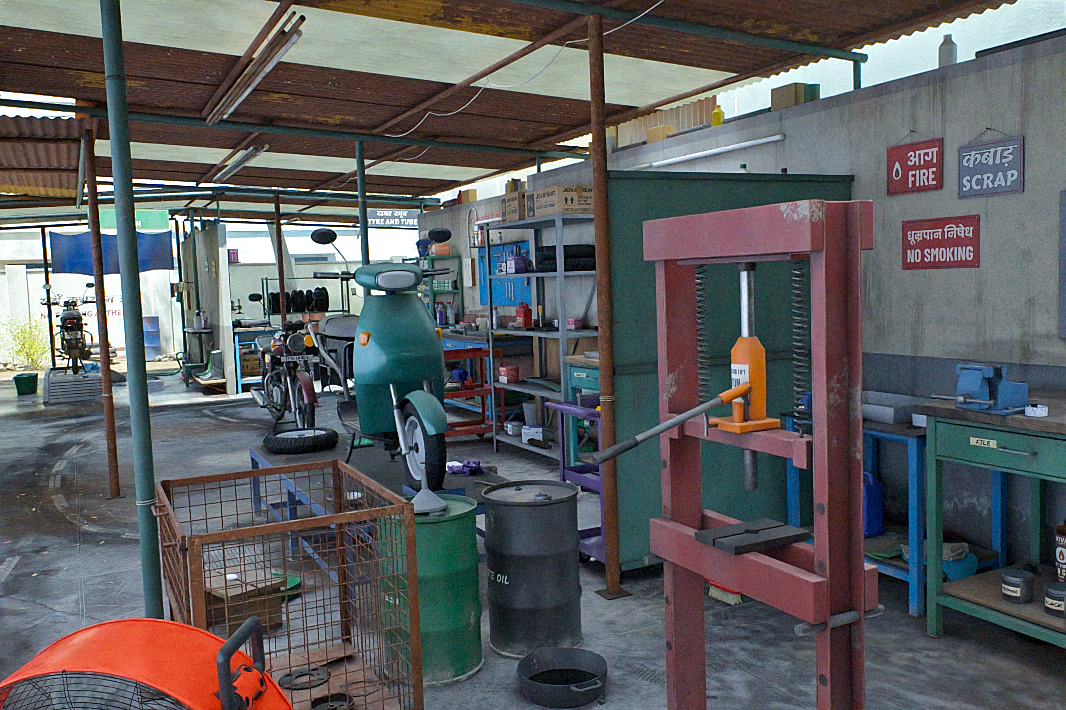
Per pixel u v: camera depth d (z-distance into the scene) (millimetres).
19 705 3118
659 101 5712
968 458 3210
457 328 9657
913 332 4192
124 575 4509
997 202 3770
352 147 7847
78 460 7688
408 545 2600
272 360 8874
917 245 4136
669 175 3967
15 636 3754
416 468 4169
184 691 1563
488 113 6282
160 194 11264
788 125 4815
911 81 4106
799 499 4184
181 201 13149
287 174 9604
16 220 13883
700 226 2114
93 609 4040
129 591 4265
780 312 4310
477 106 6078
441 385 4400
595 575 4239
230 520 5502
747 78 4993
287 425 9187
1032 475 3000
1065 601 3063
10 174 9080
